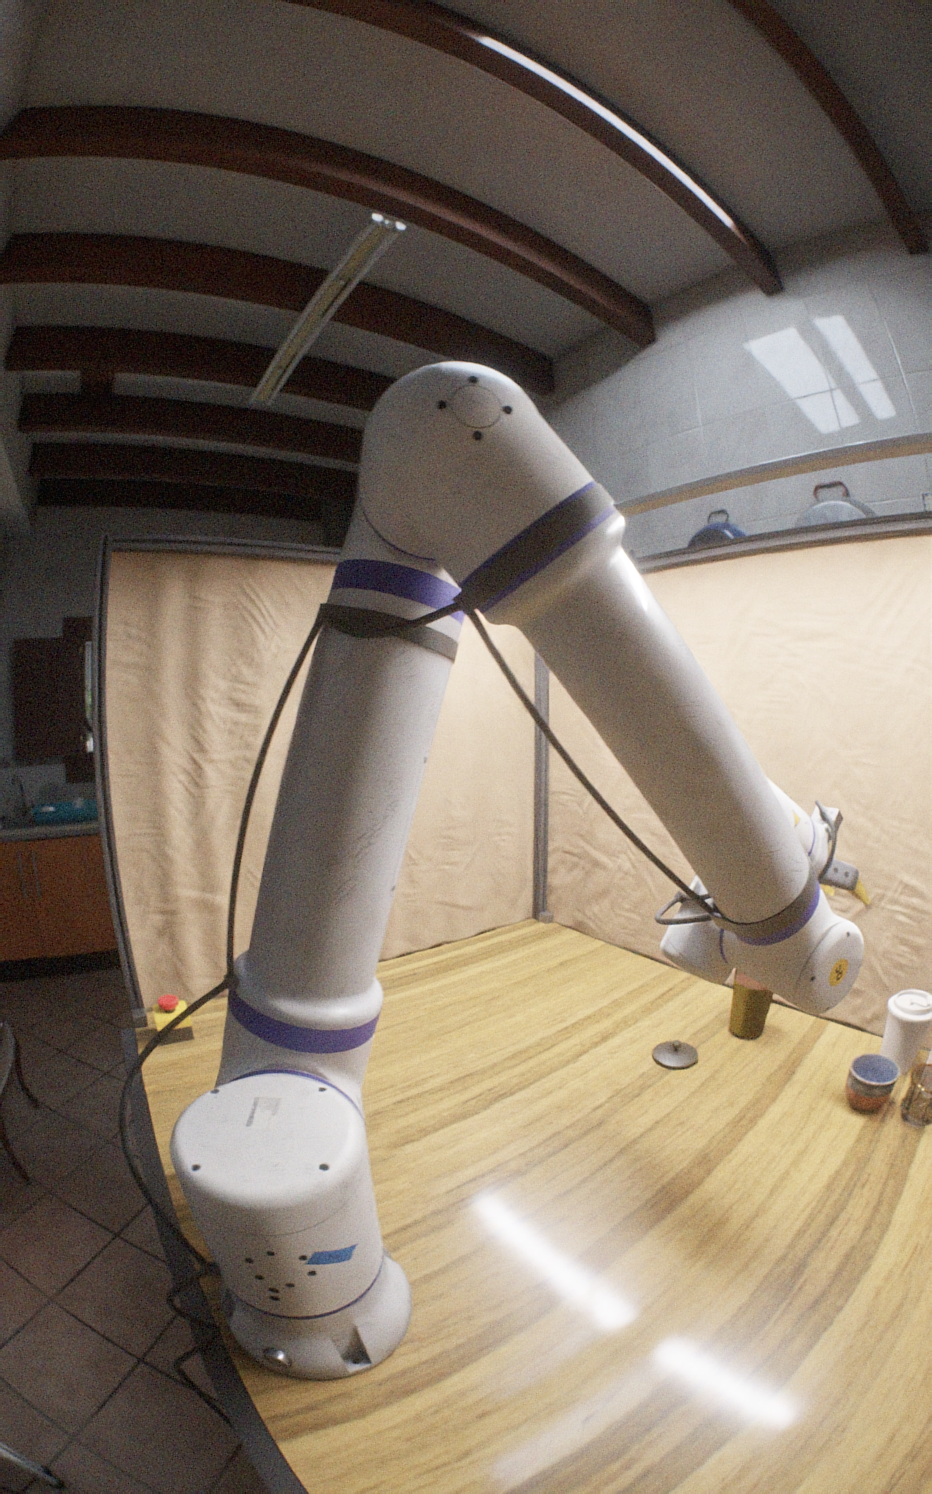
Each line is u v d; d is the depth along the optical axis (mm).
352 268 1229
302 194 1021
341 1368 285
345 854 451
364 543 445
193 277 1174
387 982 1167
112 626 881
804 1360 232
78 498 2795
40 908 2464
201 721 1002
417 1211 531
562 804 1470
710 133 674
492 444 303
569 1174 588
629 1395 254
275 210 1074
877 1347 206
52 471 2272
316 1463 181
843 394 1127
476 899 1432
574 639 359
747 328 1316
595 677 369
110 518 2975
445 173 985
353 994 480
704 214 912
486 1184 579
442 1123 705
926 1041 678
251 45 384
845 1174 474
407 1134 679
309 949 452
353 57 496
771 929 421
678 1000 1029
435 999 1092
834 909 864
